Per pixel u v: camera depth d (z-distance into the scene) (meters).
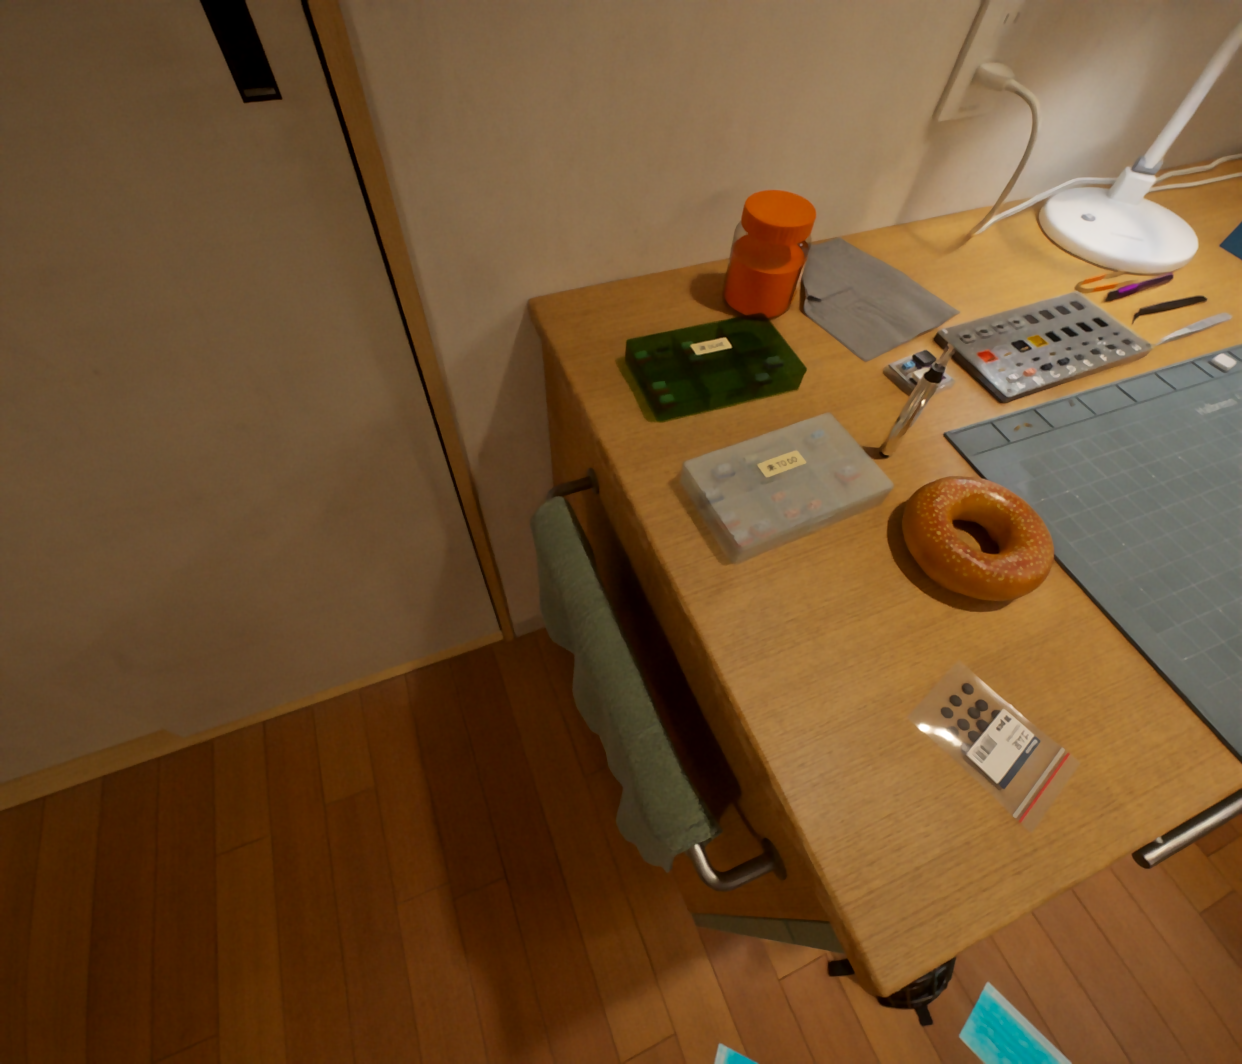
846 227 0.667
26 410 0.503
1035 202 0.699
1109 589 0.418
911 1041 0.873
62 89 0.361
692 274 0.615
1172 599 0.415
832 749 0.350
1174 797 0.342
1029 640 0.395
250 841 0.981
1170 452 0.496
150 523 0.649
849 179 0.615
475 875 0.968
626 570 0.569
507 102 0.440
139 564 0.691
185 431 0.576
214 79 0.383
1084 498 0.464
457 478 0.747
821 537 0.435
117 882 0.941
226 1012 0.858
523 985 0.890
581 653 0.489
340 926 0.921
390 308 0.557
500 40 0.408
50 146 0.379
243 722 1.085
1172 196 0.754
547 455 0.788
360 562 0.849
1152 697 0.376
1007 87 0.549
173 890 0.938
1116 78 0.645
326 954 0.901
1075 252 0.662
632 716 0.440
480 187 0.481
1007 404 0.524
